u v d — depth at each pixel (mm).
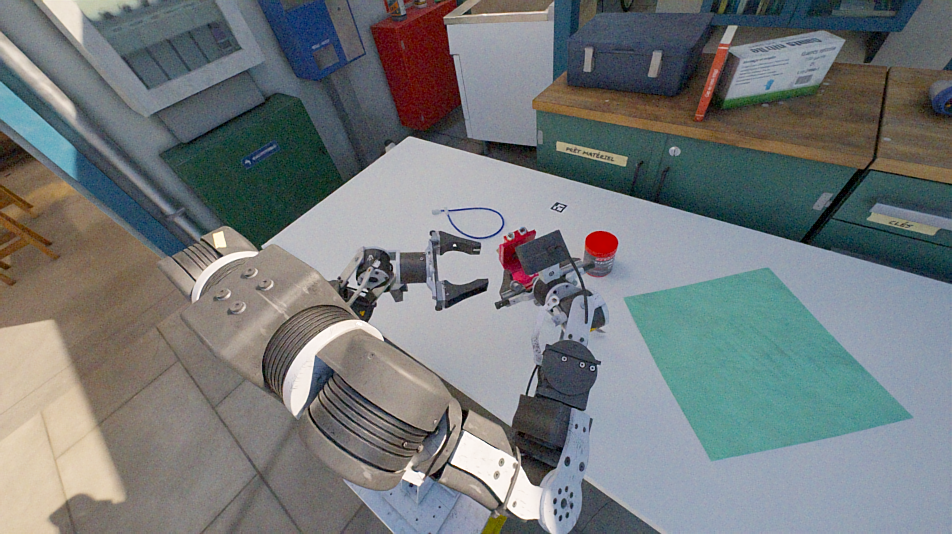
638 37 963
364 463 254
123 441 1600
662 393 676
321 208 1268
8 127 1372
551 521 346
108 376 1861
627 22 1049
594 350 754
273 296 318
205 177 1743
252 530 1283
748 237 881
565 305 452
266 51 1956
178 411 1655
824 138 764
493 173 1236
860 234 818
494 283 917
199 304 327
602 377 714
